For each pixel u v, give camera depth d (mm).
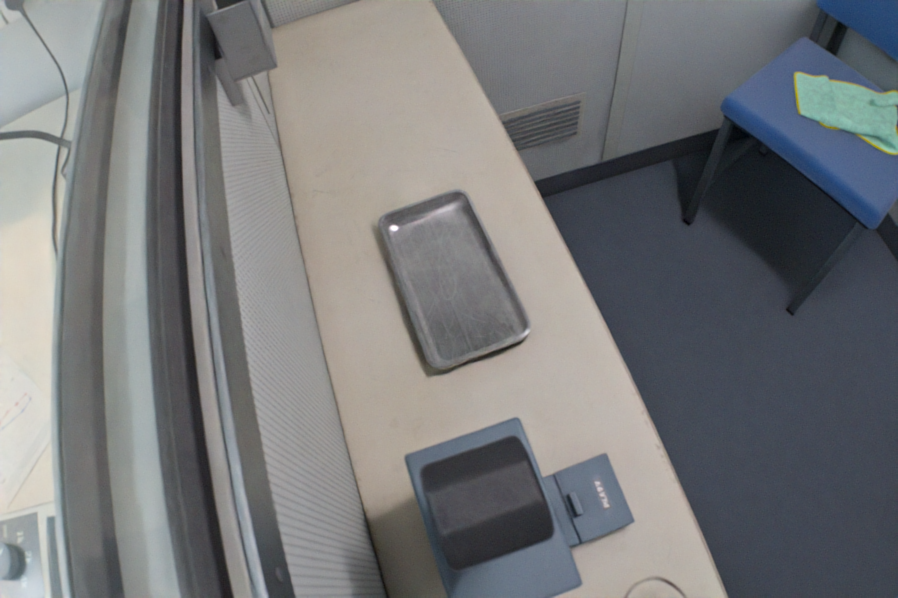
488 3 1024
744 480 1197
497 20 1065
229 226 401
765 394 1288
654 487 519
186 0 475
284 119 804
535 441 553
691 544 488
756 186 1583
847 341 1324
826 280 1414
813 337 1342
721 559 1120
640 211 1573
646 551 491
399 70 831
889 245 1432
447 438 563
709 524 1161
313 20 922
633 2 1107
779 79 1150
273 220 575
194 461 251
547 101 1302
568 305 620
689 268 1473
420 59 839
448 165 730
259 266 456
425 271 656
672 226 1541
